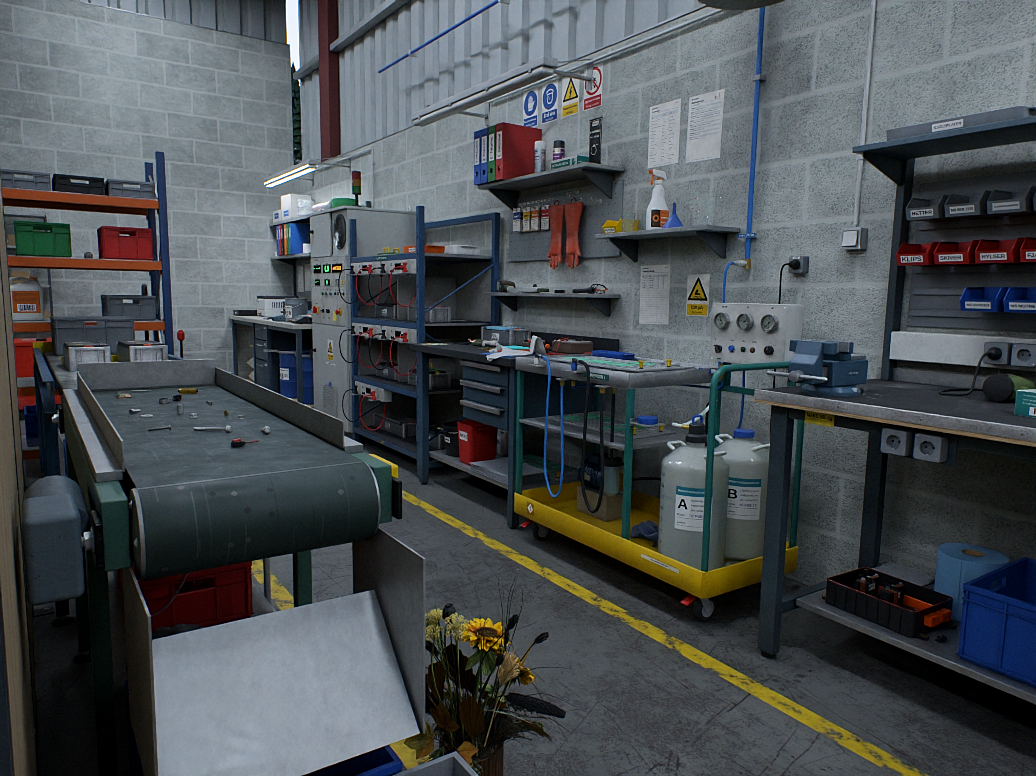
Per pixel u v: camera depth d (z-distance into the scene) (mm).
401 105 6243
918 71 2579
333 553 3350
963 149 2386
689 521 2653
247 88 8017
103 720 1711
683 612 2787
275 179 7441
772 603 2414
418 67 5943
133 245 4999
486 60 5147
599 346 4037
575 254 4101
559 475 3956
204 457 1462
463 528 3732
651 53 3633
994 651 2003
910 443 1988
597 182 3845
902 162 2581
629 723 2061
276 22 8212
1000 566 2271
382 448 5601
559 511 3256
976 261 2310
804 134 2960
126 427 1761
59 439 4266
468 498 4278
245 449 1540
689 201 3484
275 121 8219
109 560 1207
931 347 2522
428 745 1643
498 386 3746
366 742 1282
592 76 4004
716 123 3322
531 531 3703
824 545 2996
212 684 1242
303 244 7507
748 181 3198
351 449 1569
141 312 5087
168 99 7608
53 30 7009
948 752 1960
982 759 1934
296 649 1335
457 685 1750
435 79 5755
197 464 1403
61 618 2622
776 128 3066
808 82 2932
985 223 2412
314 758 1233
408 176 5957
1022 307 2208
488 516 3940
